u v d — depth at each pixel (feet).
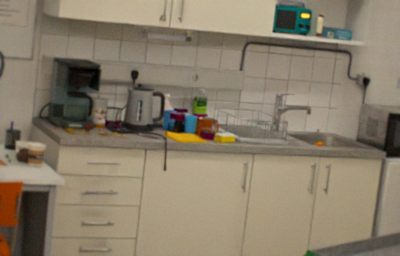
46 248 15.719
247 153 17.617
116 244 16.934
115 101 18.509
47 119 17.829
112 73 18.160
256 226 17.919
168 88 18.873
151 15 17.429
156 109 18.847
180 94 18.986
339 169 18.400
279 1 19.030
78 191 16.522
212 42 19.069
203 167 17.331
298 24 19.158
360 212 18.732
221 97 19.324
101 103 17.845
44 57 17.708
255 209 17.856
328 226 18.507
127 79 18.283
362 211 18.746
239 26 18.106
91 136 16.627
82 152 16.443
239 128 18.832
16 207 14.215
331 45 20.074
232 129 18.604
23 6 17.553
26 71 17.799
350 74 20.382
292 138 18.935
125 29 18.362
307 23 19.244
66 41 17.968
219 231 17.649
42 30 17.766
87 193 16.589
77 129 17.152
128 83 18.551
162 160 17.015
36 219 17.361
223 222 17.651
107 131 17.316
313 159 18.152
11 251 14.477
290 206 18.124
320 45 19.978
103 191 16.552
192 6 17.696
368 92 20.617
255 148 17.586
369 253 13.474
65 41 17.961
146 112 17.794
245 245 17.895
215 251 17.682
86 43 18.118
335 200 18.474
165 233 17.253
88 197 16.607
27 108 17.913
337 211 18.530
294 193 18.112
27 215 17.961
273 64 19.641
